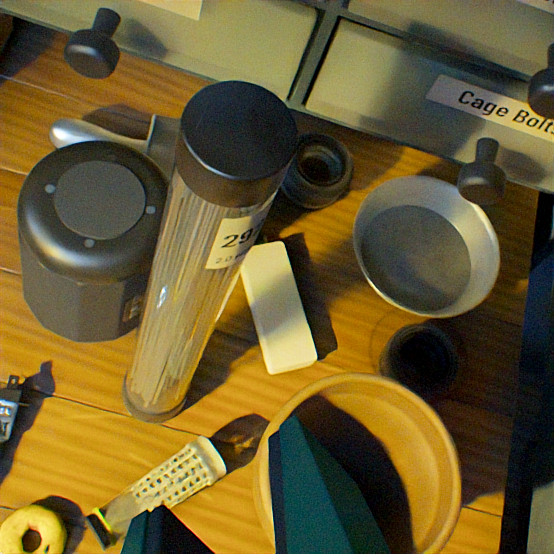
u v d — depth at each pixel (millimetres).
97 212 501
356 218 649
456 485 512
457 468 517
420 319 663
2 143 633
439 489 526
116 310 543
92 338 580
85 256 490
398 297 656
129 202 509
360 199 694
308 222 673
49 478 546
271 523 475
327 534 84
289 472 95
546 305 959
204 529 558
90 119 660
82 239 493
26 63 665
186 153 307
